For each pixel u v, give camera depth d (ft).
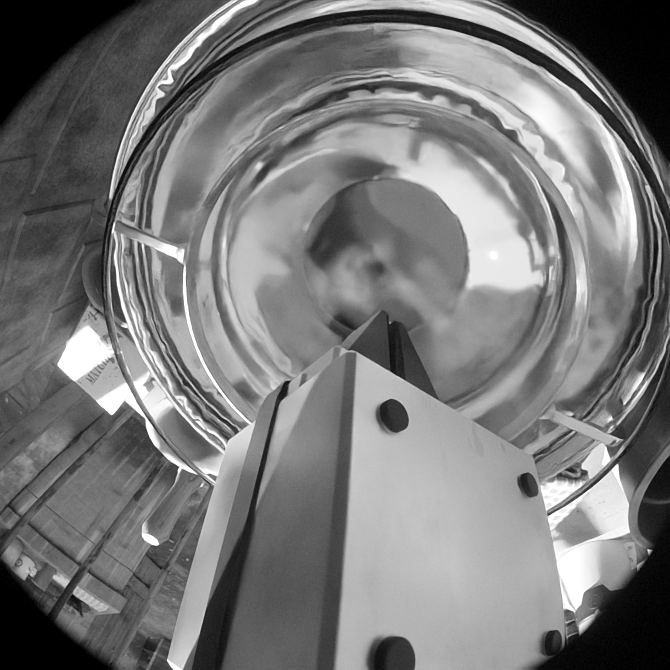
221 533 0.239
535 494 0.251
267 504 0.203
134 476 5.305
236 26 0.375
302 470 0.189
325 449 0.180
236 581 0.188
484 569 0.182
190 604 0.224
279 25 0.389
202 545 0.259
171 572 8.944
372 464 0.172
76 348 1.150
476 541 0.190
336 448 0.171
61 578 3.906
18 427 1.375
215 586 0.199
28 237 0.785
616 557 1.688
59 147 0.646
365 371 0.208
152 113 0.440
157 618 11.838
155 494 5.391
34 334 1.258
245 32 0.386
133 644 13.759
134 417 5.891
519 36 0.344
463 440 0.236
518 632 0.171
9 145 0.522
